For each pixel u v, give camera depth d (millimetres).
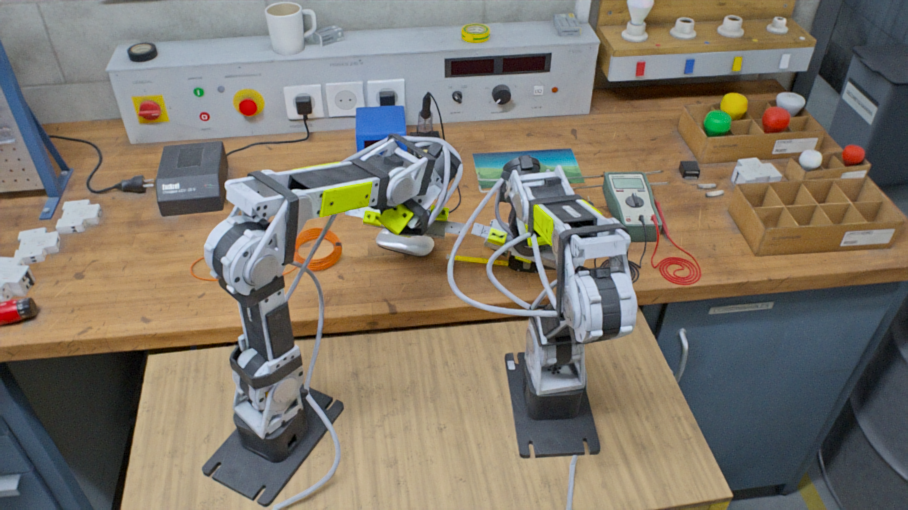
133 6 1636
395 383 1258
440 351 1312
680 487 1107
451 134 1747
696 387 1612
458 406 1222
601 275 899
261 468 1121
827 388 1680
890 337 1776
